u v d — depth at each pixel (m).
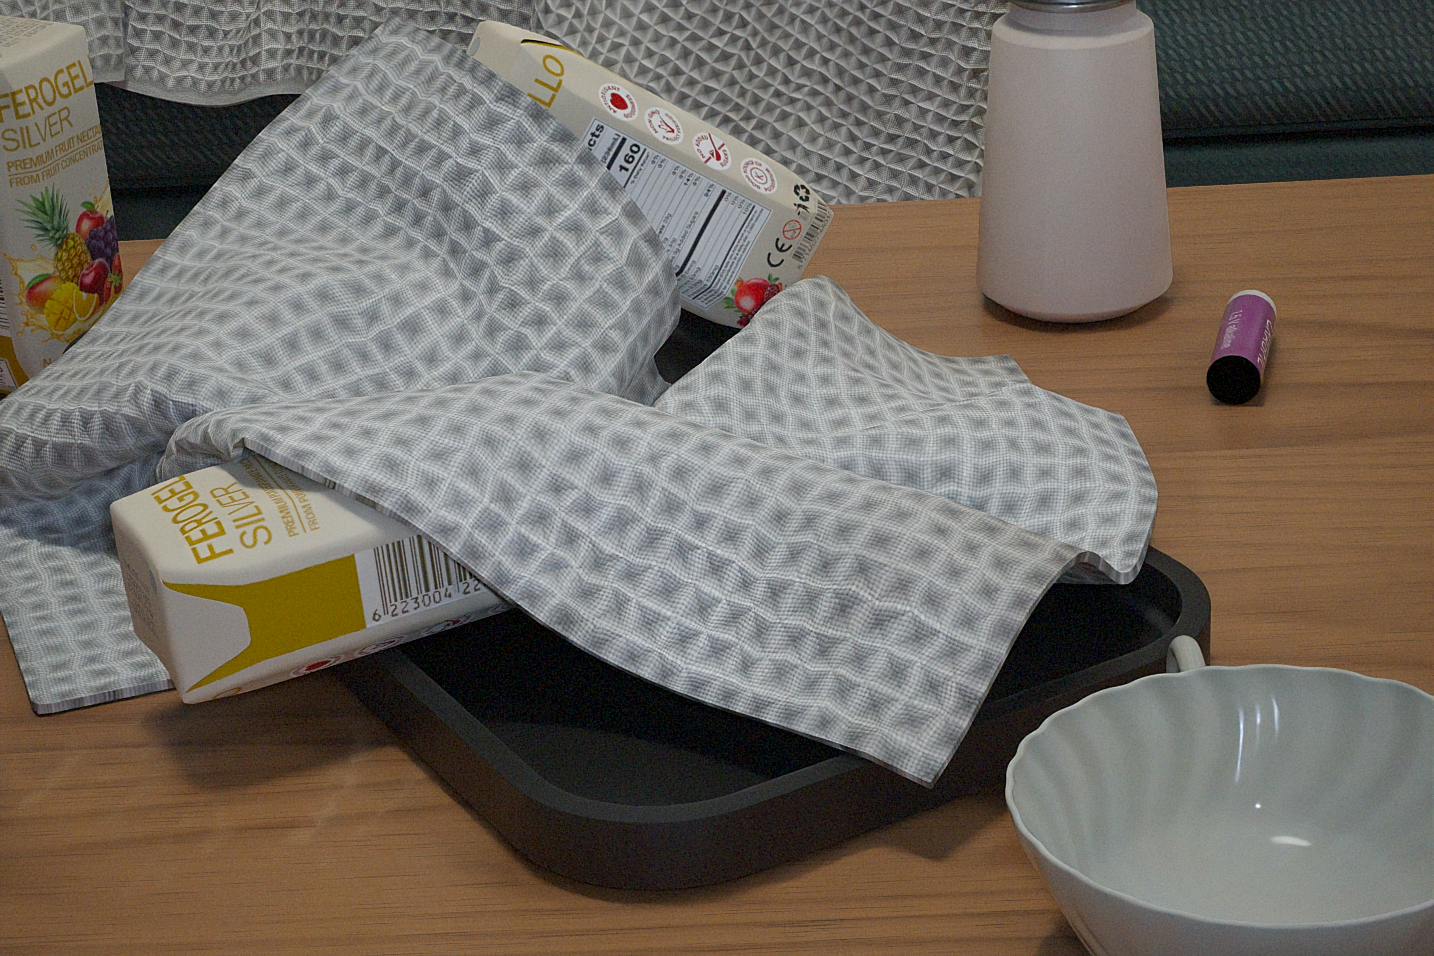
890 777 0.614
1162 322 0.864
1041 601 0.697
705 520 0.652
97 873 0.624
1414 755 0.575
